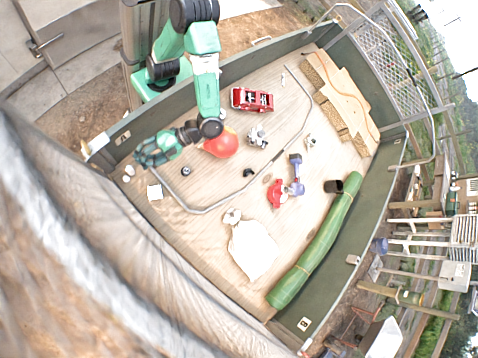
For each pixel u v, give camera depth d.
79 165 0.391
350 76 1.524
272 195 1.050
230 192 1.019
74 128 1.171
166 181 0.901
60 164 0.254
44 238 0.142
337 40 1.362
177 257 0.733
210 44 0.381
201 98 0.468
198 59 0.395
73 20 0.878
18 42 0.691
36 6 0.573
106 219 0.295
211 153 1.006
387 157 1.444
